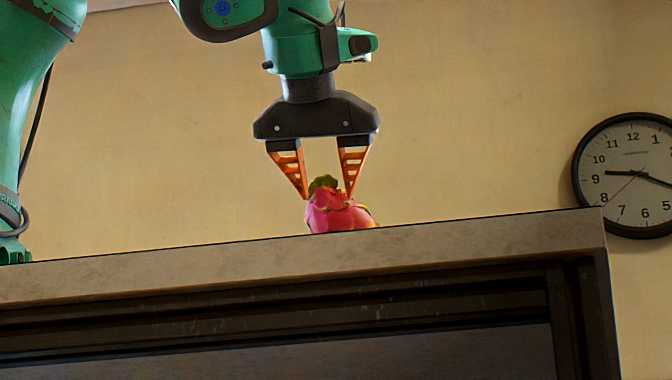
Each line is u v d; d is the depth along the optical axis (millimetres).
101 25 4400
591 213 1204
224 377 1447
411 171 3945
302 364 1415
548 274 1200
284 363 1413
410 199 3910
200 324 1253
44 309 1294
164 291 1268
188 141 4152
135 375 1444
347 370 1429
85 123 4262
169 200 4084
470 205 3862
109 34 4379
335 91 1950
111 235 4080
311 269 1240
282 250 1254
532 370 1426
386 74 4094
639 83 3898
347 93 1950
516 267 1209
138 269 1278
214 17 1881
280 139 1984
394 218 3897
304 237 1255
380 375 1440
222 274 1258
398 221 3891
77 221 4125
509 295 1200
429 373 1434
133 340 1261
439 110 4005
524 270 1207
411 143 3982
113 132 4225
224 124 4148
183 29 4323
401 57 4106
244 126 4130
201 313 1266
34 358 1300
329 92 1938
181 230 4034
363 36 1944
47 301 1288
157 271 1273
